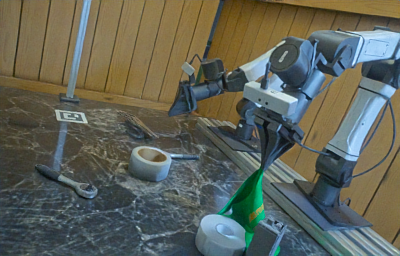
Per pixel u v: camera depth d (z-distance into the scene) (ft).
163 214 2.171
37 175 2.151
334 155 2.589
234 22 7.839
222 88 3.454
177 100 3.416
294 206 2.687
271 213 2.656
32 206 1.858
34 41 6.789
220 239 1.904
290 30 6.153
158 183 2.535
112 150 2.829
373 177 4.441
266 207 2.726
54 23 6.818
